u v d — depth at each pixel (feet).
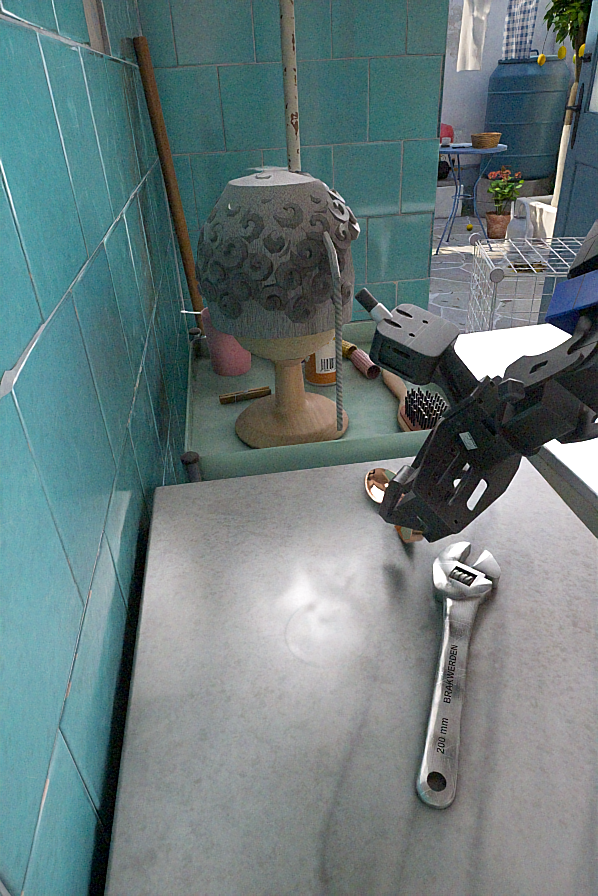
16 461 0.887
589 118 7.964
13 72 1.079
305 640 1.368
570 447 2.035
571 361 1.045
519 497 1.791
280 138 3.994
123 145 2.361
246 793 1.077
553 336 2.892
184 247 3.627
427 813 1.033
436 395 2.430
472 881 0.943
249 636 1.386
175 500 1.861
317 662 1.315
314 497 1.840
